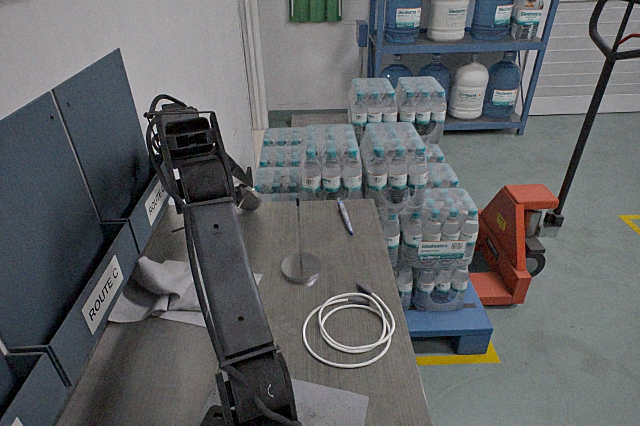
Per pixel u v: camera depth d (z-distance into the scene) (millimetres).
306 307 761
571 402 1544
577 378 1625
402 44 3136
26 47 571
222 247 531
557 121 3763
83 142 690
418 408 599
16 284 529
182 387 631
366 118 1849
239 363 476
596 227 2433
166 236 945
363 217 999
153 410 602
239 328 489
